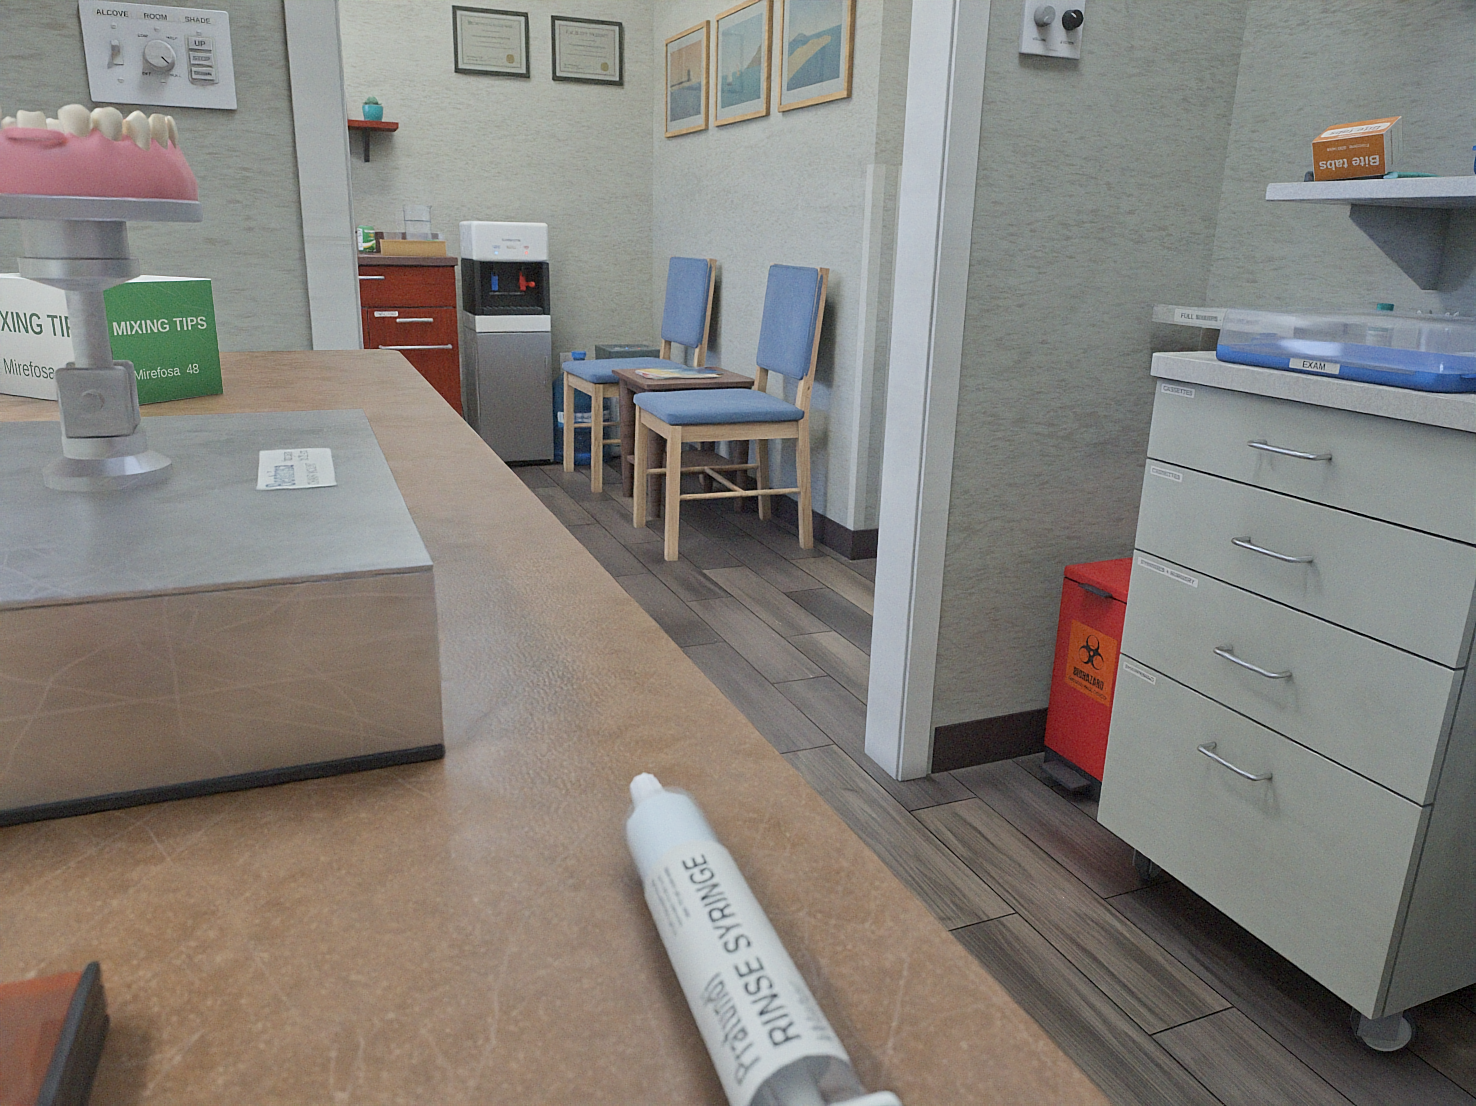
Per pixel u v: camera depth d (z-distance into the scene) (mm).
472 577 392
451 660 316
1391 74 1646
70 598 216
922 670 1986
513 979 182
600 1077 161
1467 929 1315
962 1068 165
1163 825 1586
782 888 209
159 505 287
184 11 1274
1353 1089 1313
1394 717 1226
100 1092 155
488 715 281
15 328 750
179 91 1295
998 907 1661
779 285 3548
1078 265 1887
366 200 4482
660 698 294
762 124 3778
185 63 1289
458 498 507
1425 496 1169
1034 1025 174
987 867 1767
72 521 269
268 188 1365
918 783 2036
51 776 224
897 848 1816
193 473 324
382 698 248
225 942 189
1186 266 1982
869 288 3202
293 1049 165
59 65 1246
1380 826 1255
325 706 243
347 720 246
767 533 3729
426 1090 158
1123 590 1860
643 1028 171
